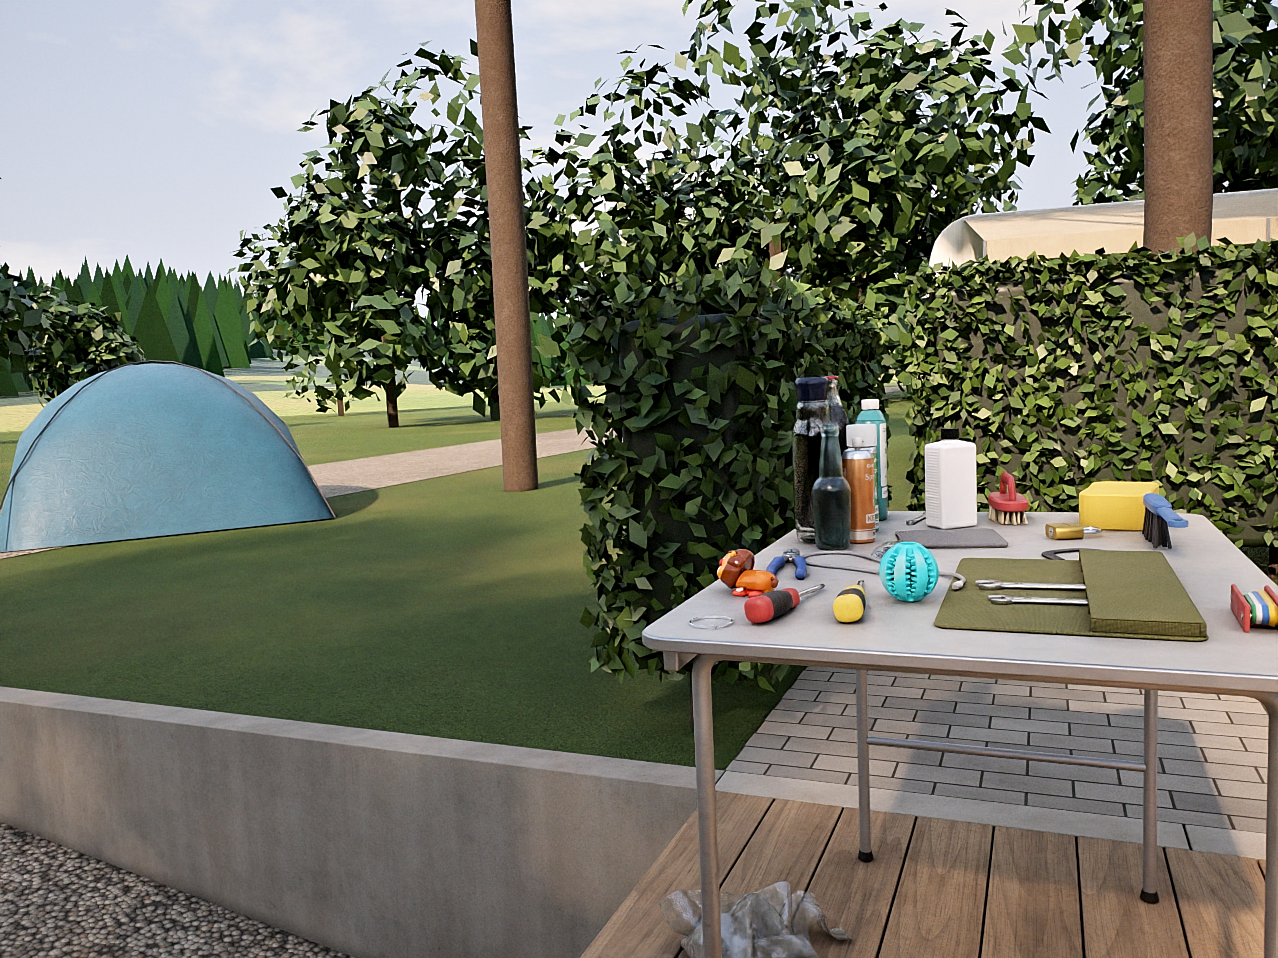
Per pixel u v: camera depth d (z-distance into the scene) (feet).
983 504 14.591
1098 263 13.519
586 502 8.790
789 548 4.892
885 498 5.956
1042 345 14.054
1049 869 6.195
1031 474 14.219
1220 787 7.252
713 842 3.719
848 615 3.512
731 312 8.643
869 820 6.387
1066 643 3.167
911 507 14.950
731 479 8.469
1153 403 13.488
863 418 5.903
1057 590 3.853
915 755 8.128
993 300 14.066
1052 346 13.877
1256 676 2.771
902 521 5.882
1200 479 13.546
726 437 8.441
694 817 7.172
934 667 3.114
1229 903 5.715
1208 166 17.448
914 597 3.791
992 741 8.351
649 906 5.985
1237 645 3.056
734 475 8.407
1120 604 3.382
